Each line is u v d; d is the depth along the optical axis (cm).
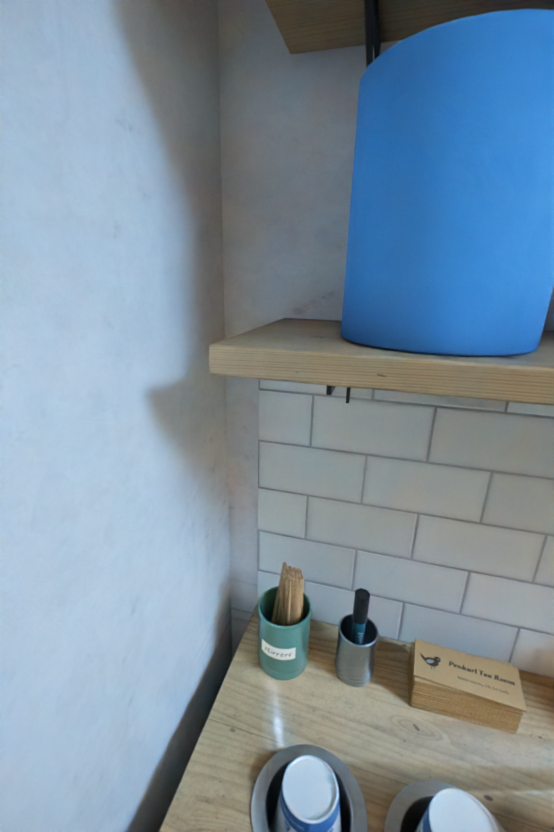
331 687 53.5
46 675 28.9
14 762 26.9
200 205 43.1
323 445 53.8
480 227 24.4
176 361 41.9
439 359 26.3
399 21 35.6
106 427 32.2
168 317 39.4
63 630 30.1
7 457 23.9
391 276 27.5
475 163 23.4
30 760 28.3
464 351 26.9
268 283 49.7
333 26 36.5
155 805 48.8
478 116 22.7
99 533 32.9
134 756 42.5
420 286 26.5
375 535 55.9
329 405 51.8
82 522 30.8
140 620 40.6
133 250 33.1
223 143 46.0
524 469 47.5
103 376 31.2
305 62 41.4
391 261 27.3
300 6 33.9
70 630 30.8
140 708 42.6
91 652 33.6
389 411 49.8
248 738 47.5
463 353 27.0
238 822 40.2
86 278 28.4
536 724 49.6
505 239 24.6
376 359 27.0
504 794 42.8
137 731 42.5
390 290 27.8
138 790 44.2
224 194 47.8
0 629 24.7
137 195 32.8
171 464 43.3
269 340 32.6
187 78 38.0
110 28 28.0
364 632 56.1
